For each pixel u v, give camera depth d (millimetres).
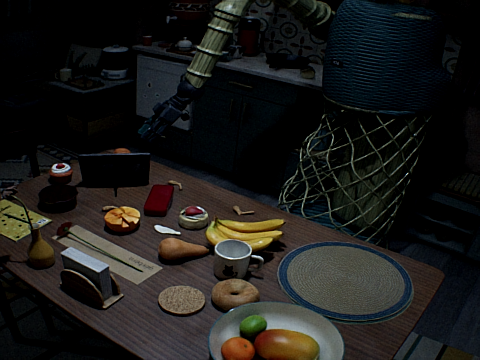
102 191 1427
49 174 1497
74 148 3229
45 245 1055
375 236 2170
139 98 3027
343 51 1587
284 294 1070
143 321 952
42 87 3297
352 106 1686
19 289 1659
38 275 1047
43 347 1619
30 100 3102
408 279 1135
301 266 1159
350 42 1552
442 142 2519
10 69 3371
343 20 1553
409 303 1056
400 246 2452
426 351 1745
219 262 1070
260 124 2600
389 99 1637
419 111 1704
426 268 1191
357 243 1281
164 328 940
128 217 1221
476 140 2396
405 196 2620
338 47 1601
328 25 1699
